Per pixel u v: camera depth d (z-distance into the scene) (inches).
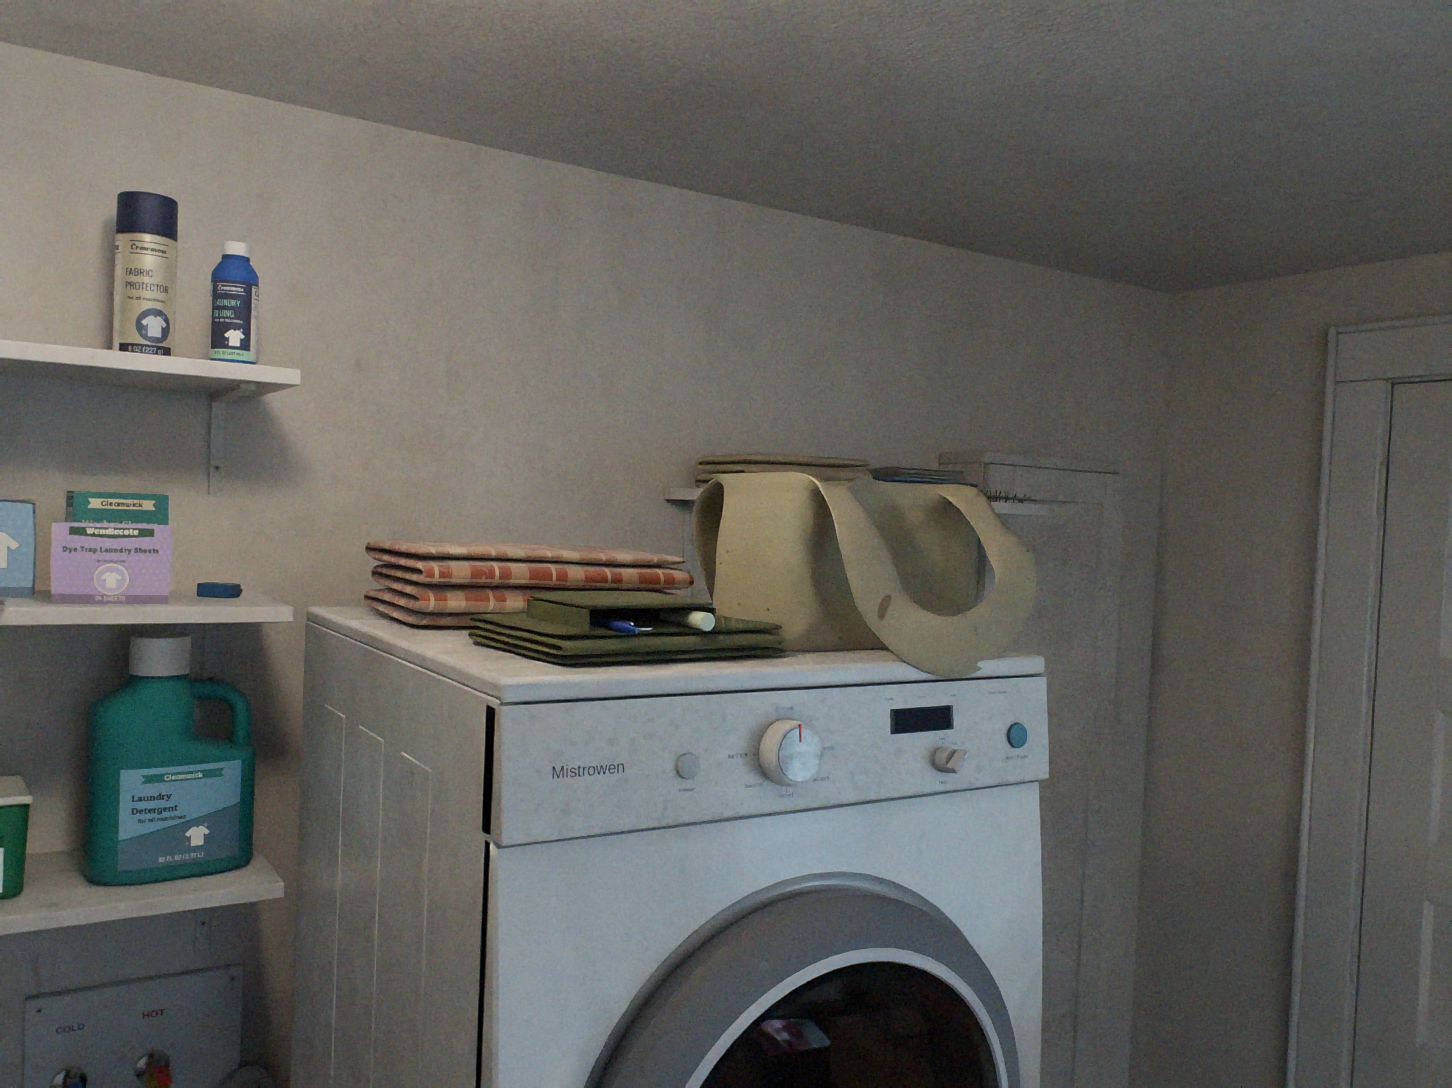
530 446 71.70
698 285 77.56
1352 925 88.39
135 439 60.05
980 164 68.60
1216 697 98.89
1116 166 67.85
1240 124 60.02
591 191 73.09
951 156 67.34
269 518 63.74
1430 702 84.50
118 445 59.65
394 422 67.15
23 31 54.73
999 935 46.71
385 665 45.10
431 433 68.35
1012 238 85.95
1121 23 48.67
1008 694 46.96
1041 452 95.72
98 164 58.58
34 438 57.66
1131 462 101.78
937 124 62.02
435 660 40.40
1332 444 90.21
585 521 73.94
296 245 63.83
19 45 56.51
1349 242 82.84
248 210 62.44
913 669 44.32
